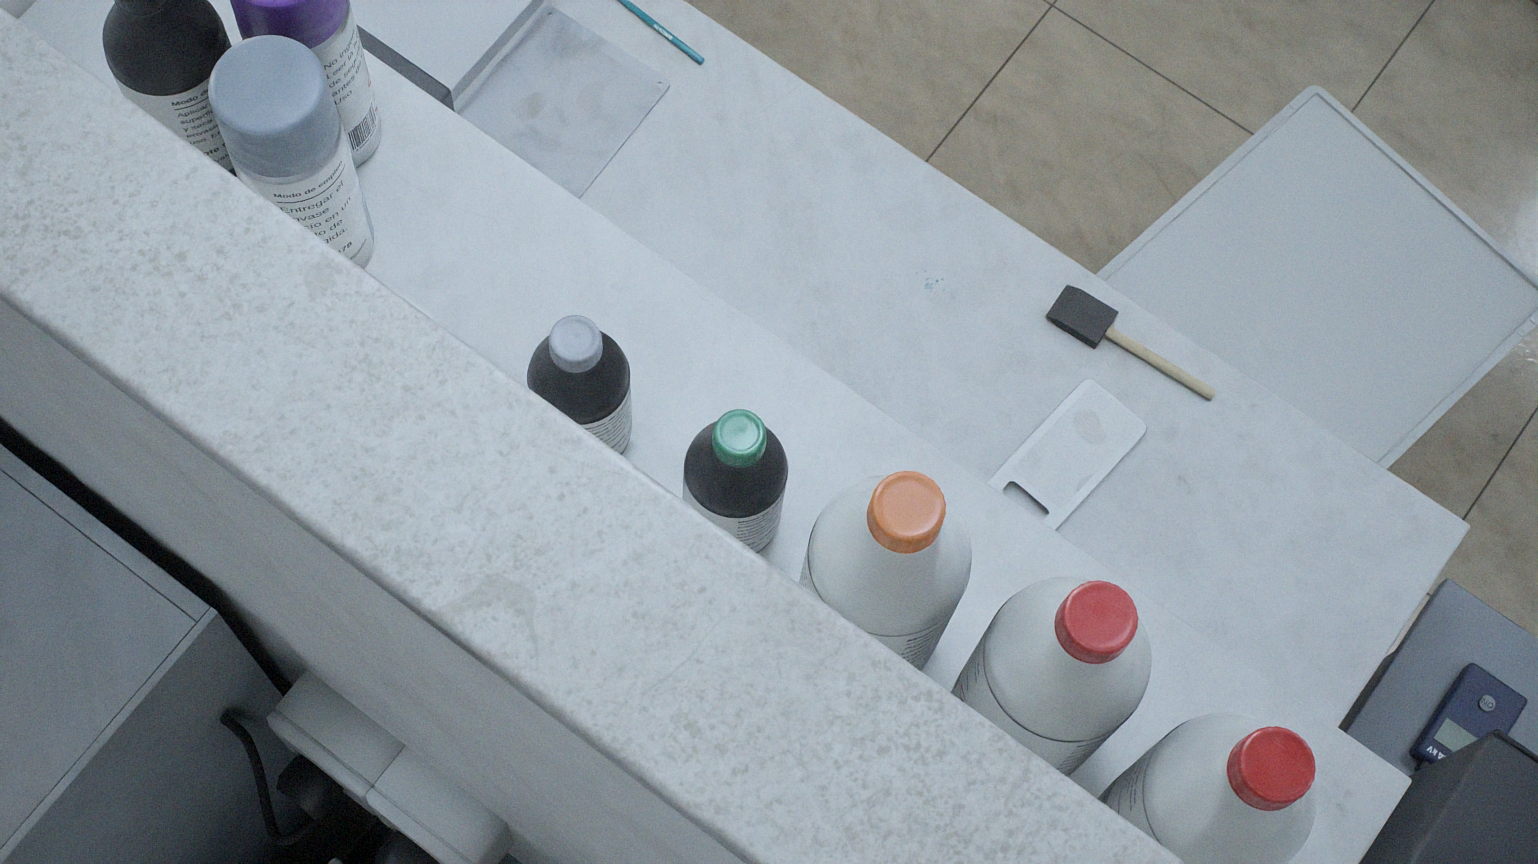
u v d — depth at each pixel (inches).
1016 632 40.80
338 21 46.37
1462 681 77.36
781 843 28.32
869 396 74.84
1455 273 97.52
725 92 78.77
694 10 79.90
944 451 74.21
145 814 51.90
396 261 51.26
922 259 76.66
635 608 29.36
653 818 32.95
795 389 50.36
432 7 79.59
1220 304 96.76
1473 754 61.60
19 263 30.91
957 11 120.82
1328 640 72.21
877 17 120.58
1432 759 76.37
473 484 29.92
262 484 29.88
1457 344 96.34
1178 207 98.36
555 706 28.92
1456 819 60.73
